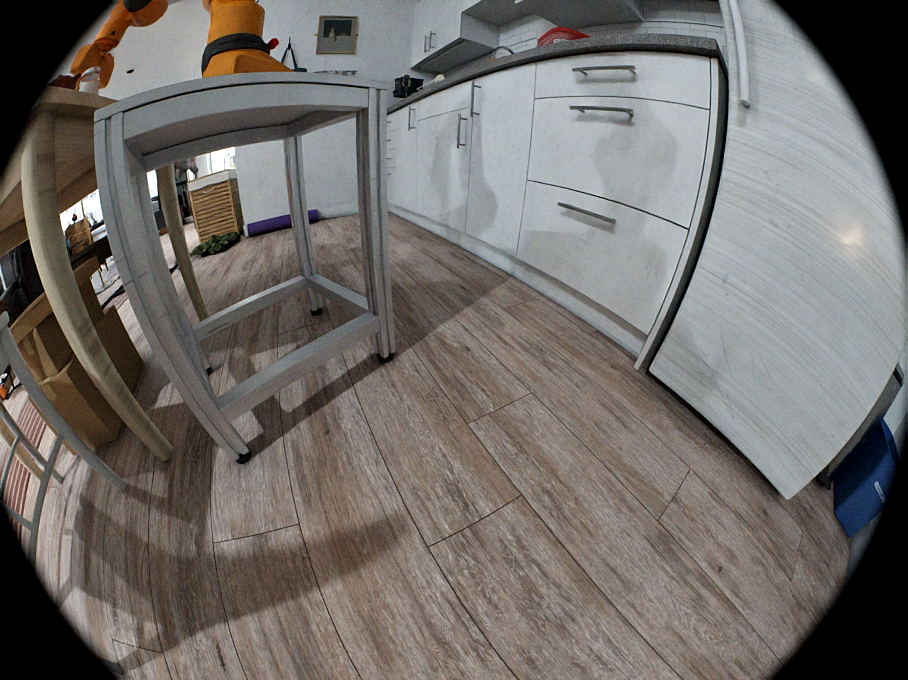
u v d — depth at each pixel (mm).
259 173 1623
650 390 600
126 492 246
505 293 1003
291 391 563
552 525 353
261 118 362
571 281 815
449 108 1048
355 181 2083
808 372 199
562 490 404
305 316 823
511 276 1143
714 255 375
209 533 270
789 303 234
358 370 636
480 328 803
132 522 207
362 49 1366
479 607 253
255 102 205
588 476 422
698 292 433
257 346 685
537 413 550
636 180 510
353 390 582
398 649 197
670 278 518
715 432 461
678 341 505
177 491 307
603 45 353
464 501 394
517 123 766
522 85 668
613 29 562
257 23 174
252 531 301
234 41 167
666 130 378
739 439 363
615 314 759
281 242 1573
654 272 554
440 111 1116
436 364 667
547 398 585
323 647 180
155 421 413
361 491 397
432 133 1245
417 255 1308
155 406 448
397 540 335
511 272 1155
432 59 1423
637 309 628
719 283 380
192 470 354
